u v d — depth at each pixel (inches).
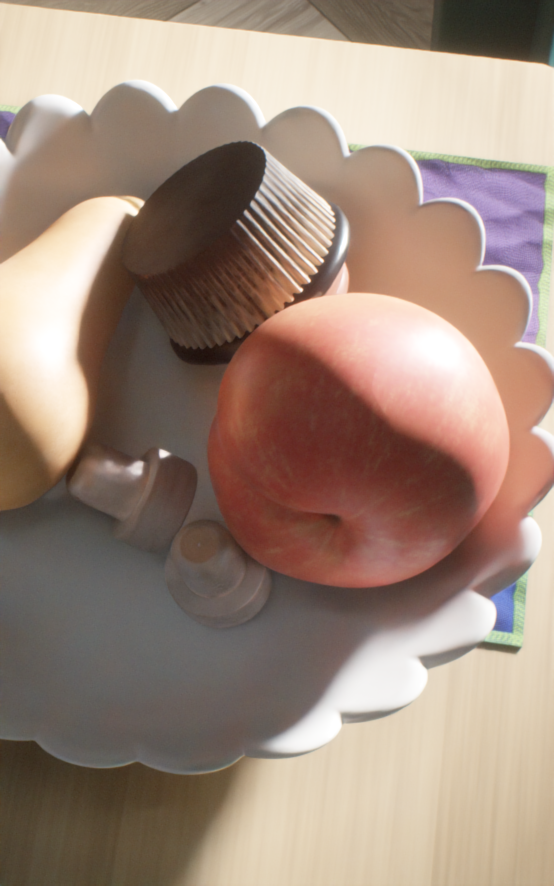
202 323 20.33
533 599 20.95
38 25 25.07
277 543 18.77
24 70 24.74
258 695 19.52
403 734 20.32
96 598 20.74
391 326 18.12
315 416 17.74
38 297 19.83
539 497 19.23
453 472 17.85
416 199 21.12
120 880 19.76
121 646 20.42
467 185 23.48
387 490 17.83
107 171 22.22
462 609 18.92
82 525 21.16
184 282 19.92
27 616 20.61
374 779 20.11
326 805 20.00
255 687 19.71
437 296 21.08
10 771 20.37
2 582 20.85
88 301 20.31
